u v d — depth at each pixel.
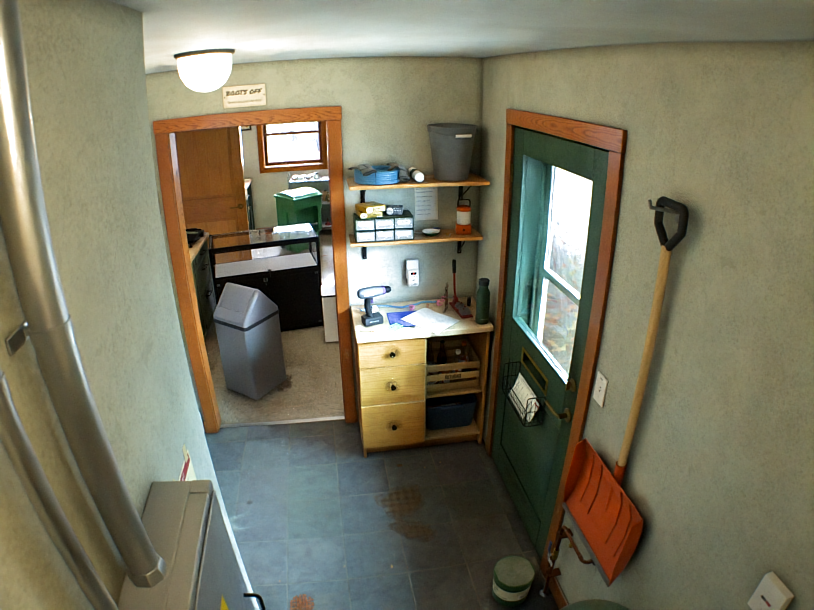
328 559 2.475
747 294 1.059
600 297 1.749
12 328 0.384
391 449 3.313
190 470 0.907
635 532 1.455
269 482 3.008
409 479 3.055
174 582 0.533
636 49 1.379
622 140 1.512
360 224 2.880
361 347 2.906
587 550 1.735
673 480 1.362
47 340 0.390
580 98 1.773
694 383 1.274
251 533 2.616
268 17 0.982
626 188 1.552
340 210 2.999
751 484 1.032
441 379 3.175
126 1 0.615
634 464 1.583
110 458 0.466
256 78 2.646
